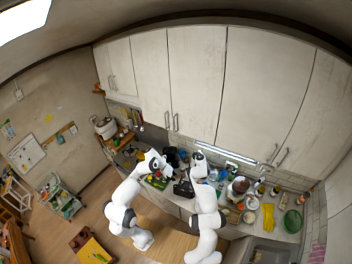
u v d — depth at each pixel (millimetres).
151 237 874
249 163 1134
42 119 1064
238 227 832
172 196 1132
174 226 1525
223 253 1136
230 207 999
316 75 302
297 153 515
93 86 1685
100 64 982
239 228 823
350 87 197
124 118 1897
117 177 2198
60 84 1191
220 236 1233
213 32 453
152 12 635
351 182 207
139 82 851
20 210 860
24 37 170
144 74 787
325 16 141
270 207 904
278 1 245
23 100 744
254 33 370
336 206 251
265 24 499
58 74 1114
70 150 1568
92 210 1593
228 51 472
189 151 1497
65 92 1298
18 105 688
